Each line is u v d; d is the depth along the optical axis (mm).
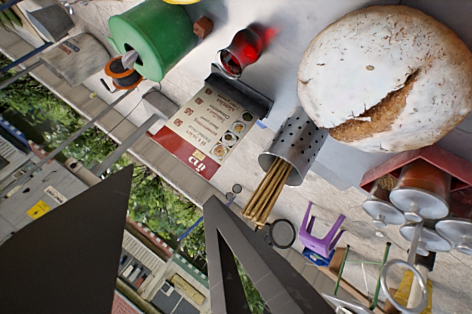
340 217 1759
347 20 241
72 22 2095
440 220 327
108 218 56
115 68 1740
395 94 249
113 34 422
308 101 319
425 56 211
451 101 224
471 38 226
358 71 242
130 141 2028
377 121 270
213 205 117
